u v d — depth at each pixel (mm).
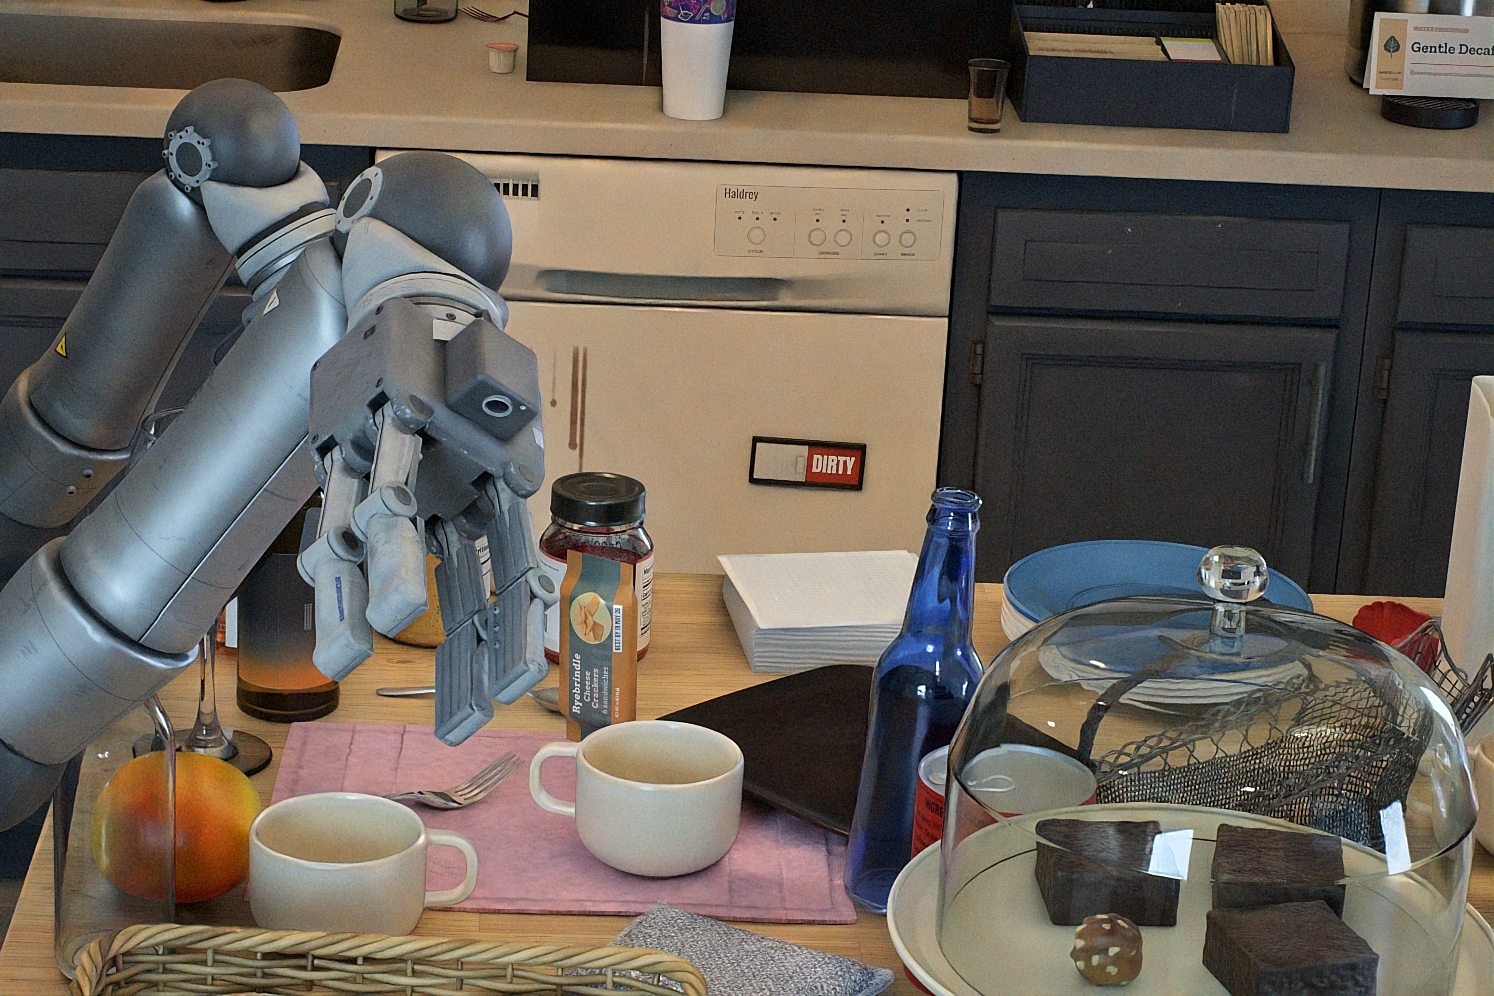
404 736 2026
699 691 2122
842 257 3589
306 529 1414
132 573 1471
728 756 1889
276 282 1874
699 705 2042
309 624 2020
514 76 3728
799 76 3722
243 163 1873
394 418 1320
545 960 1623
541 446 1371
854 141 3563
